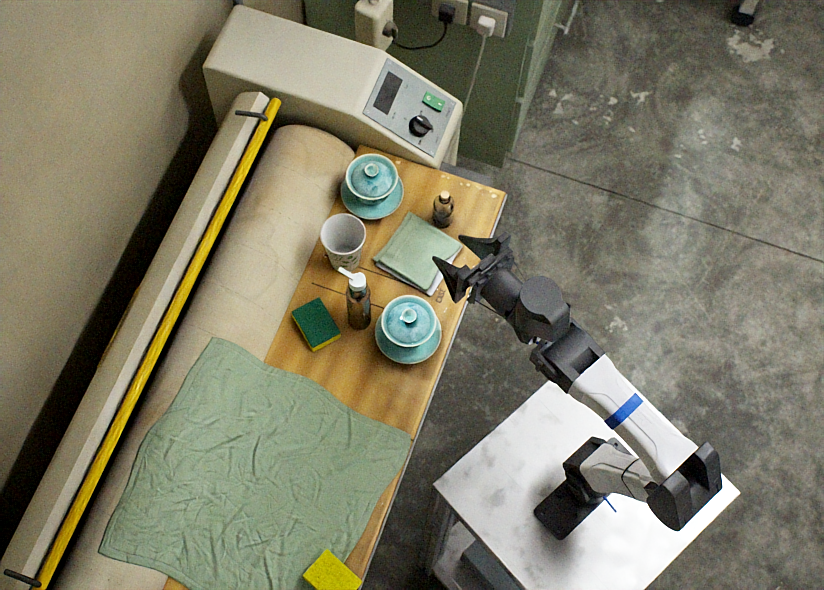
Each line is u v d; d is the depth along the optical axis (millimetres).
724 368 2924
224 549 1803
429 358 1941
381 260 1993
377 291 1989
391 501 1841
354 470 1858
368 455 1869
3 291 1762
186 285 1868
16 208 1713
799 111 3245
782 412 2879
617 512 1878
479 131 3012
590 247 3057
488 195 2071
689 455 1479
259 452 1867
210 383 1875
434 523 2171
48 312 1951
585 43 3326
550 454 1916
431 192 2071
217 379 1880
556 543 1855
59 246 1905
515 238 3063
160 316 1879
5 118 1592
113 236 2120
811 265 3048
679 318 2978
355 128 2067
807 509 2779
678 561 2722
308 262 2009
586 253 3049
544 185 3131
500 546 1852
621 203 3113
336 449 1871
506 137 2990
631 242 3065
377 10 2264
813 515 2774
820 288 3021
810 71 3302
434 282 1991
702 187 3138
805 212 3113
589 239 3066
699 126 3218
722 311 2988
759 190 3138
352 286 1798
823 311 2994
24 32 1565
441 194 1956
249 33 2091
